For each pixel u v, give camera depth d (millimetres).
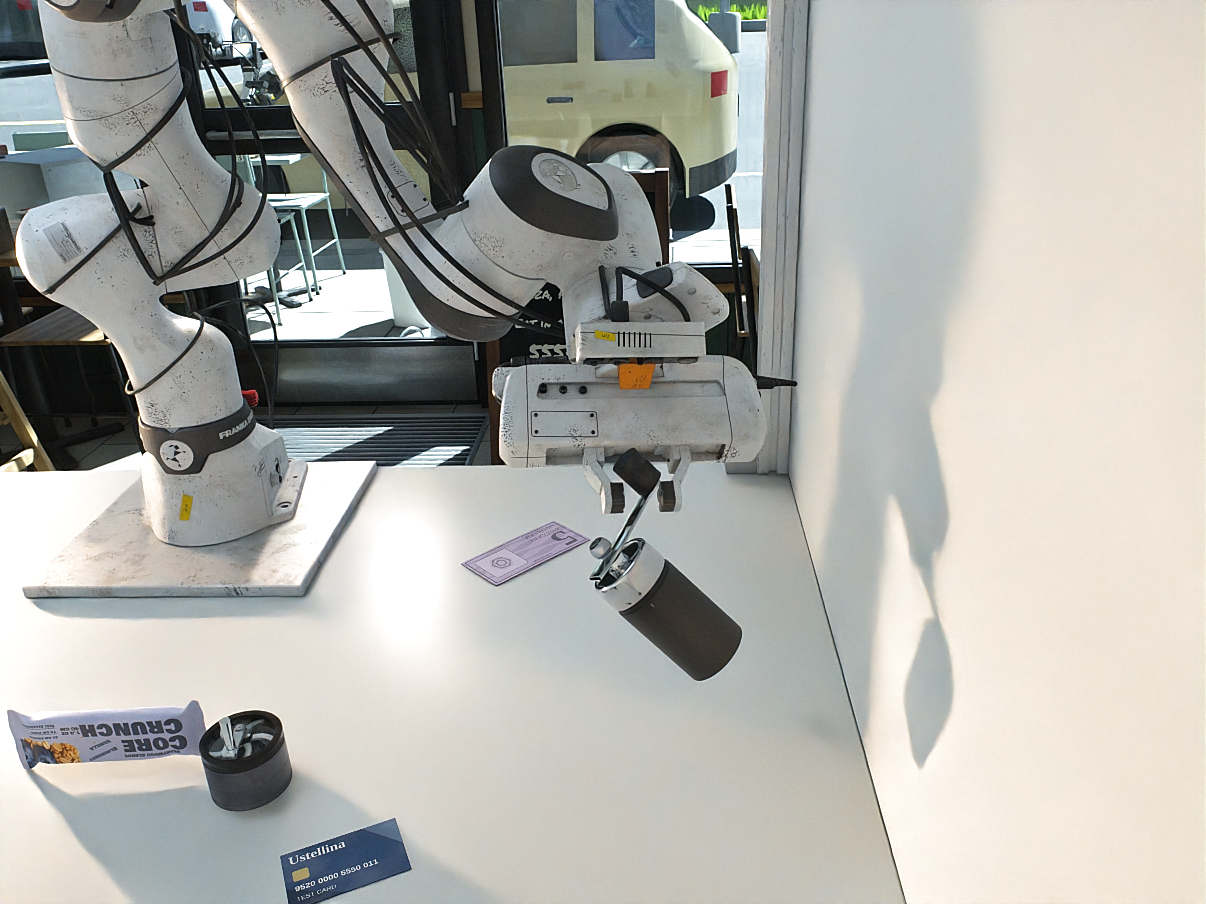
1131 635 339
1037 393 421
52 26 861
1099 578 364
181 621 1012
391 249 826
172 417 1074
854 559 833
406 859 717
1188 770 303
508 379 737
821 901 672
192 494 1108
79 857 732
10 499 1285
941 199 561
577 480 1273
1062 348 394
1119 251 344
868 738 786
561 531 1149
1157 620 321
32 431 2994
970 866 524
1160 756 321
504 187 737
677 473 716
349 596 1043
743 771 787
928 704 604
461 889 692
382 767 806
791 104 1080
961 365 528
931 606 594
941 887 581
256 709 880
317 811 765
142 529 1165
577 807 759
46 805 782
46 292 993
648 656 928
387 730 847
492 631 975
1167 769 316
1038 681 425
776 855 709
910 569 643
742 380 752
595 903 677
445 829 743
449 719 857
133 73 889
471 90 3179
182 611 1029
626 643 948
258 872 713
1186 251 300
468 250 772
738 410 742
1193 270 296
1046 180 408
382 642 965
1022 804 446
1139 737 335
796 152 1100
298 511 1192
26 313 3401
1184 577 304
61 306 3578
